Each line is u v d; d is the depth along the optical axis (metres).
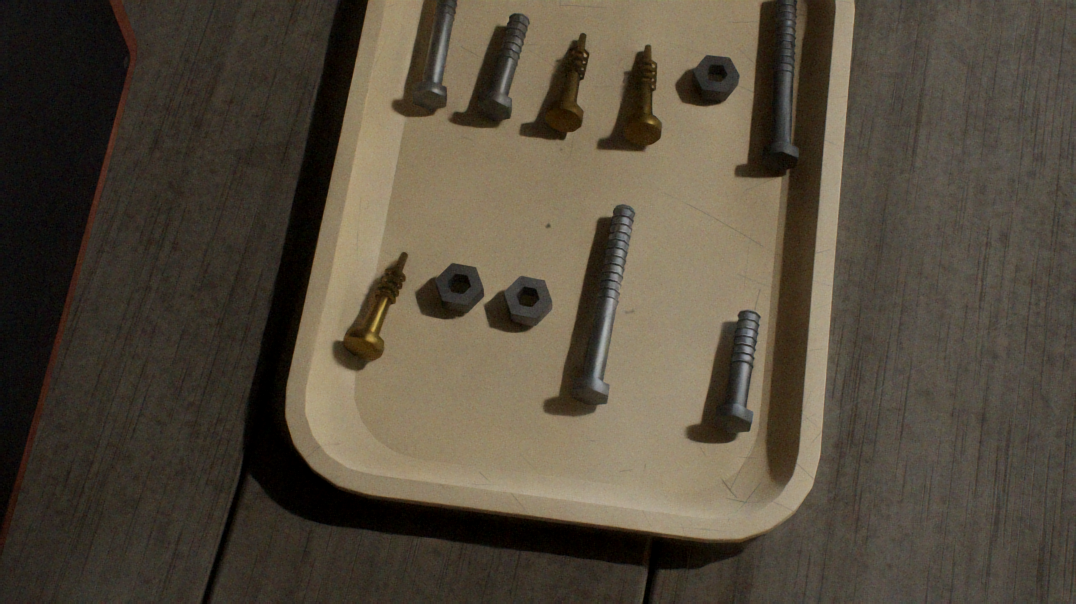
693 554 0.659
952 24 0.757
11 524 0.664
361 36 0.733
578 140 0.731
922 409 0.684
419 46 0.750
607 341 0.682
